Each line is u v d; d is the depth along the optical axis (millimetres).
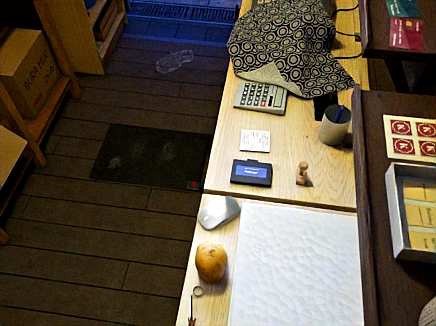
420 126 643
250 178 1058
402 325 470
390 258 517
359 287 888
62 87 2329
